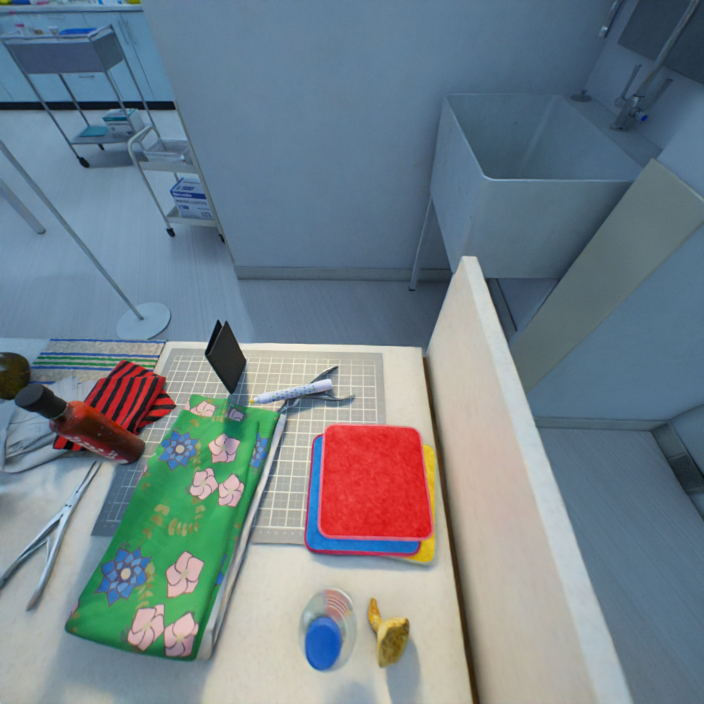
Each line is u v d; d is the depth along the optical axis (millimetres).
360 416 596
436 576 452
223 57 1143
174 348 698
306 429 582
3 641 417
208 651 398
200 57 1146
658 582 1071
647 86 865
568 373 1043
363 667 398
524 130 1241
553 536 269
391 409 608
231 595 442
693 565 1098
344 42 1099
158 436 578
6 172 2932
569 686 240
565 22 1041
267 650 409
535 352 1105
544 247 942
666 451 1310
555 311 1002
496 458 365
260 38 1099
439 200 1229
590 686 220
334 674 395
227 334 571
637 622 1011
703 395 1132
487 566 383
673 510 1200
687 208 613
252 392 630
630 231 737
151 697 385
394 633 404
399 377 650
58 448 535
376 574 455
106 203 2582
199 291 1949
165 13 1057
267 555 470
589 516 1191
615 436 1373
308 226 1697
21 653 410
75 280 2023
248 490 501
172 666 401
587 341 900
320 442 563
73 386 629
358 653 406
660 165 669
